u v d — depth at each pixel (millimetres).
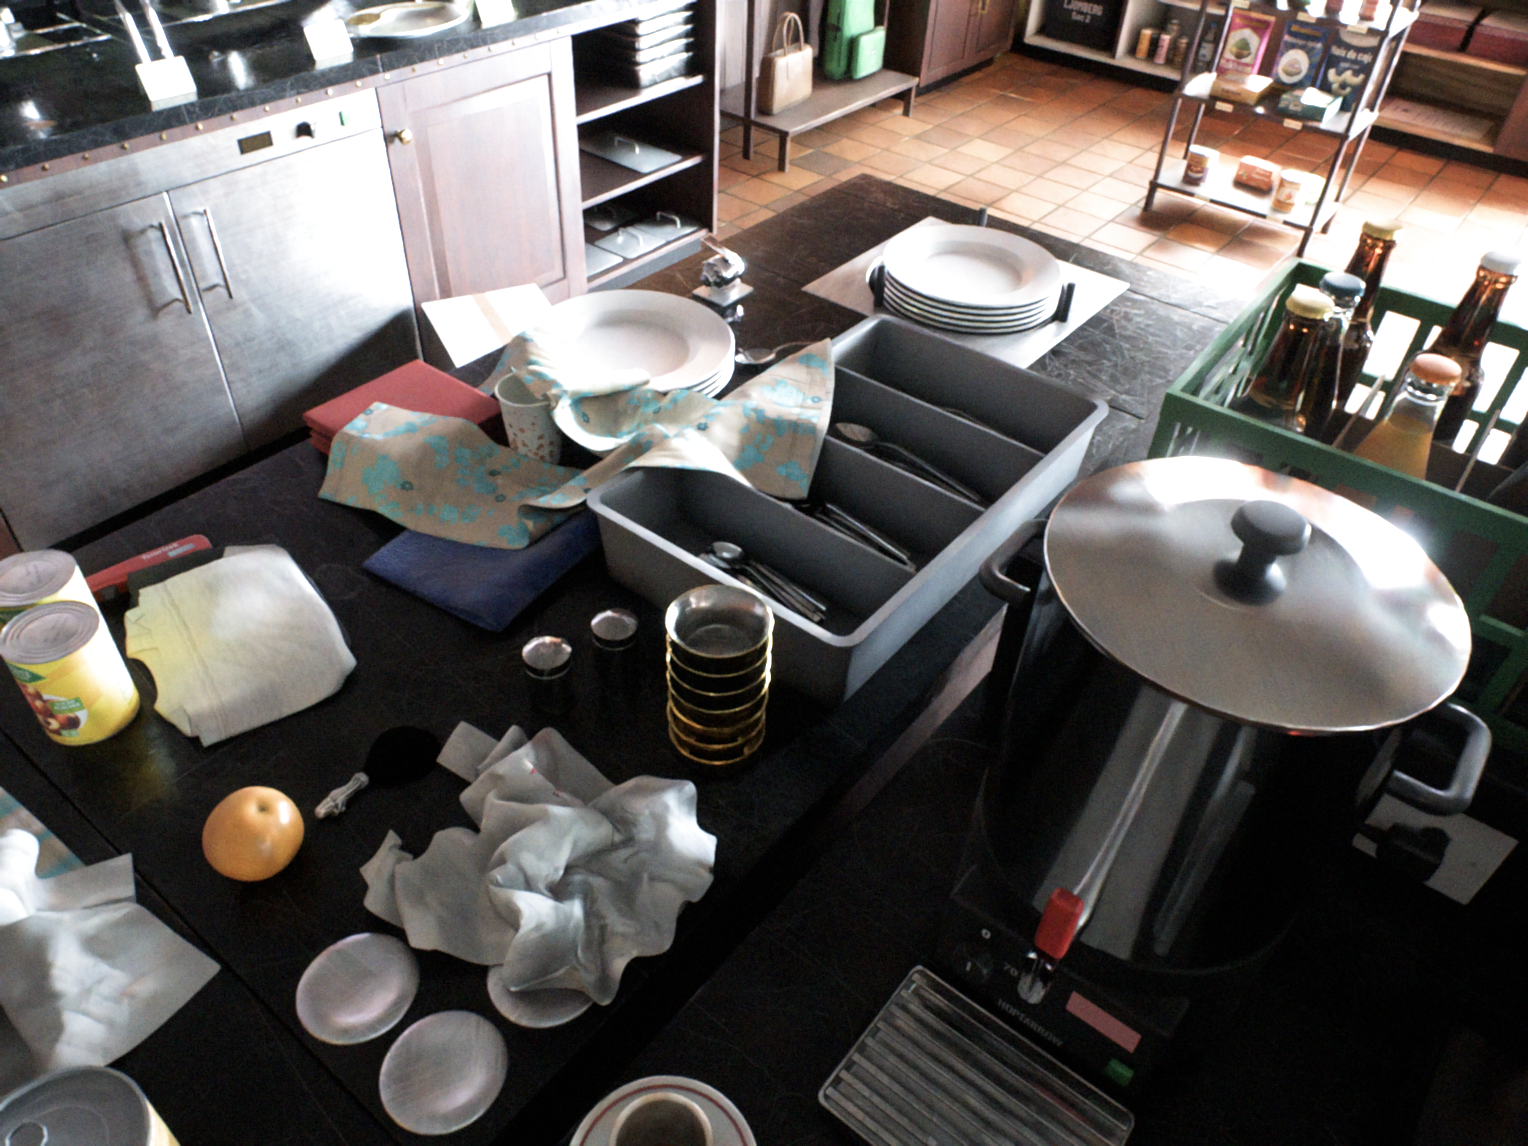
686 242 3604
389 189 2618
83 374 2246
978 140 4726
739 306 1609
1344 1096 753
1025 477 1144
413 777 941
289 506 1216
